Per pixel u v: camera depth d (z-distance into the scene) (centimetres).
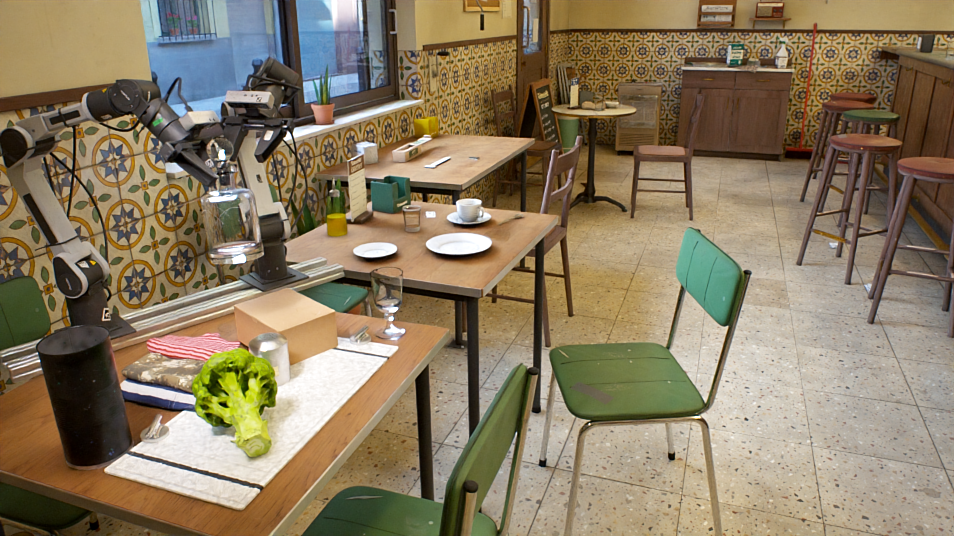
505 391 110.7
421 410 151.2
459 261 189.3
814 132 677.5
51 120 125.0
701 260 180.0
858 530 191.0
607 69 729.8
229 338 146.0
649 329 316.3
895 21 622.7
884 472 214.9
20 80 172.1
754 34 668.6
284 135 134.8
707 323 321.3
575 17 724.2
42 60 177.2
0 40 165.9
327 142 312.4
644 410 172.2
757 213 493.1
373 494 142.6
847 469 216.9
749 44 673.1
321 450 107.8
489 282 174.4
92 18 189.9
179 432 112.0
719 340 304.5
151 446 108.3
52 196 134.1
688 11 683.2
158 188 220.3
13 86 170.5
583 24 723.6
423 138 349.4
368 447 233.2
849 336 305.7
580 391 179.8
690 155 463.5
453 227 219.3
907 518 194.9
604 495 208.0
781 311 332.5
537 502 205.6
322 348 137.8
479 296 171.1
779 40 662.4
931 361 282.3
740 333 310.7
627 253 415.7
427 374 148.8
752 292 355.5
